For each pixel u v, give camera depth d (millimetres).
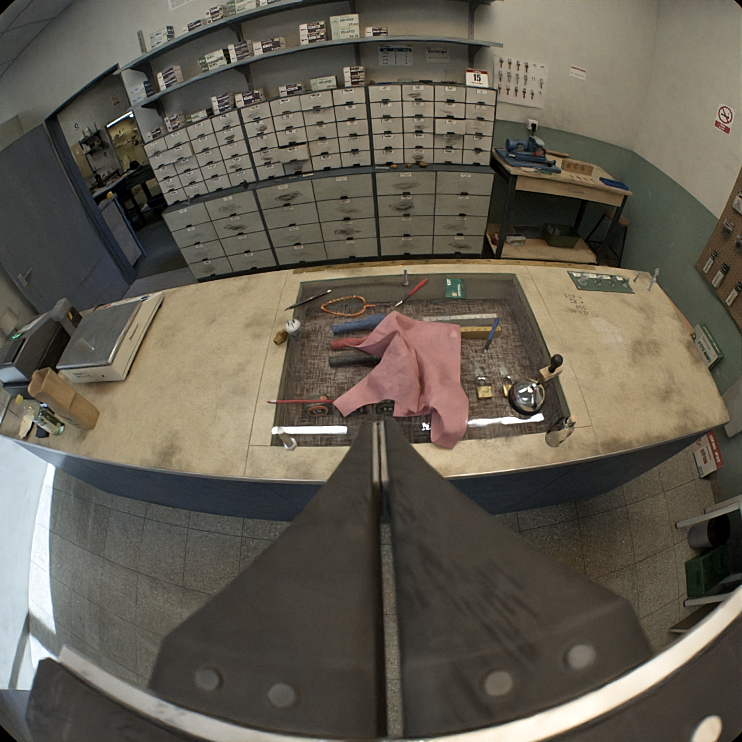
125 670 786
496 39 1098
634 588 957
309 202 1872
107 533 1280
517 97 1423
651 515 1154
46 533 1205
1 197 878
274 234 2061
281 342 778
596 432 576
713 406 554
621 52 882
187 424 660
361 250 2212
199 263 2207
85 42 607
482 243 2137
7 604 621
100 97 2816
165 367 765
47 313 816
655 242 1619
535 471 639
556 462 554
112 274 2359
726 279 995
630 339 710
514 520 1289
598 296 810
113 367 690
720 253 999
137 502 1409
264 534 1332
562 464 563
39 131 957
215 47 1078
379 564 56
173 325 860
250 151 1617
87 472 895
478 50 1099
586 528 1203
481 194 1807
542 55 1122
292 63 1283
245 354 766
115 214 2348
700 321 1297
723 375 1112
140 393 721
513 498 913
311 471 587
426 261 921
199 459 609
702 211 1065
